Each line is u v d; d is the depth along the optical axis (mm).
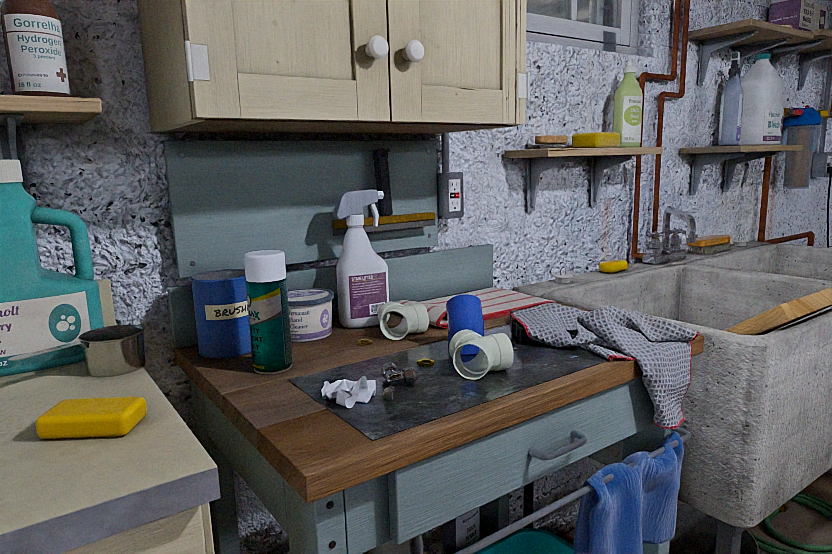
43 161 920
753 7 2062
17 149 890
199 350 1004
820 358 1133
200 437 1065
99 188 971
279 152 1106
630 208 1819
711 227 2122
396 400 786
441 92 993
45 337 795
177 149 1001
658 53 1781
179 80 807
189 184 1020
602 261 1781
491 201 1481
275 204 1116
